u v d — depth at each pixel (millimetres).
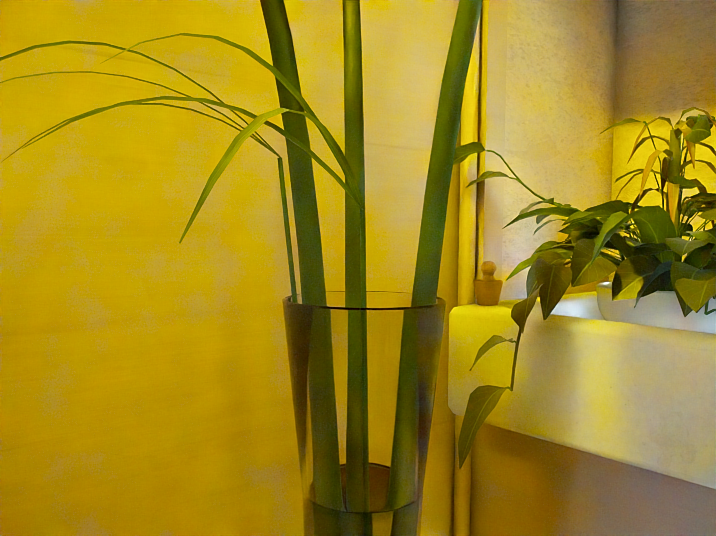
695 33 983
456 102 454
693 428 590
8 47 539
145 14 610
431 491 892
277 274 717
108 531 613
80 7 573
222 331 678
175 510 655
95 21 582
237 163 679
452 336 804
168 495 649
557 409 695
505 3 892
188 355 655
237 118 676
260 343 708
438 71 860
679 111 1004
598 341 658
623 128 1072
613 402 647
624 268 714
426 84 847
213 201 664
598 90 1050
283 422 732
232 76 670
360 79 548
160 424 640
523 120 930
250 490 709
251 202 692
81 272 585
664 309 715
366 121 786
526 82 930
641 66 1046
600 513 771
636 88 1054
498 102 893
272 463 725
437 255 466
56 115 566
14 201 548
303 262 455
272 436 724
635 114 1056
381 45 795
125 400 617
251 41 682
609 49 1064
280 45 432
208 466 676
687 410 594
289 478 741
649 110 1039
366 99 784
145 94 614
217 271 671
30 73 551
